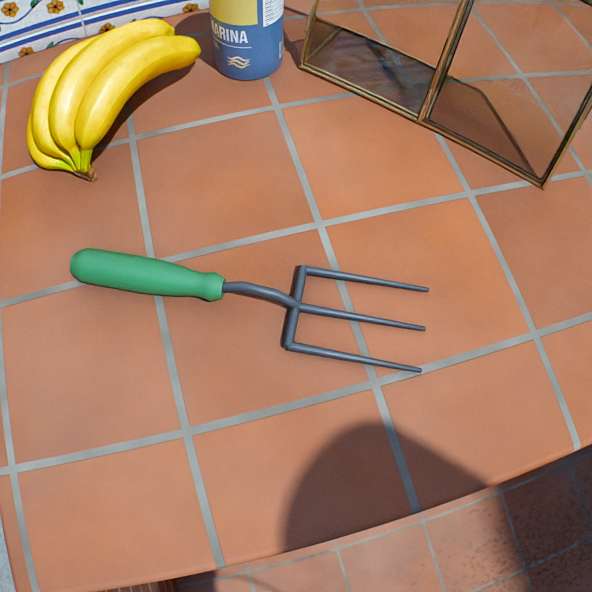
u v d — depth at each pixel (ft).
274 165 1.630
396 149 1.670
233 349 1.394
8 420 1.295
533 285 1.489
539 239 1.553
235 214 1.556
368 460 1.287
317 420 1.325
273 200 1.578
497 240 1.546
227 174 1.614
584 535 3.848
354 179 1.616
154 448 1.285
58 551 1.167
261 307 1.442
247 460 1.281
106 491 1.236
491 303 1.463
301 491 1.254
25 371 1.351
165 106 1.728
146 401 1.332
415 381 1.370
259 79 1.785
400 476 1.272
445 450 1.299
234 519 1.223
